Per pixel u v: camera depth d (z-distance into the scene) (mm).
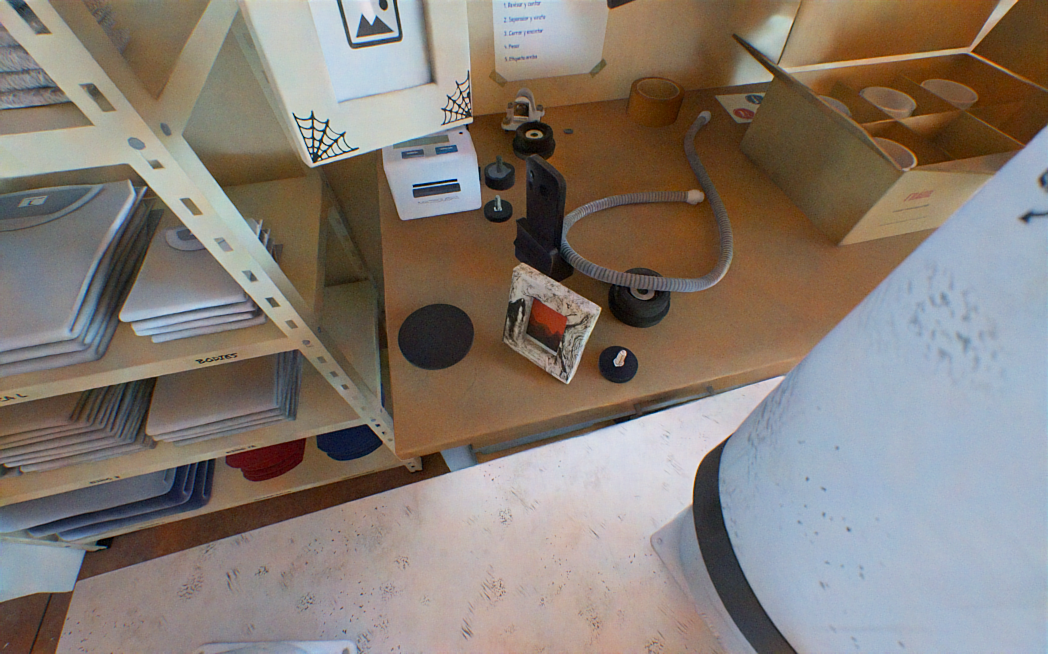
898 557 72
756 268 553
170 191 357
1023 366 52
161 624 322
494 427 417
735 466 128
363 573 343
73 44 265
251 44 612
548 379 450
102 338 544
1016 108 627
